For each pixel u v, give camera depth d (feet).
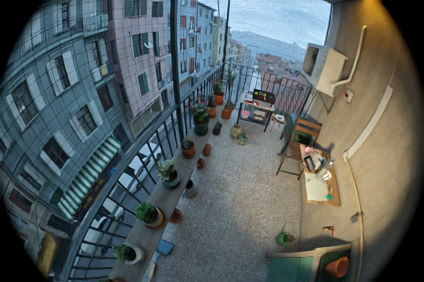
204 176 5.883
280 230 4.088
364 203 1.495
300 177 5.867
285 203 4.945
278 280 1.864
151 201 2.991
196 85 4.516
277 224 4.292
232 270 3.055
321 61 3.282
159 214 2.494
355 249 0.967
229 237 4.020
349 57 2.556
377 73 1.311
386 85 1.048
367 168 1.782
